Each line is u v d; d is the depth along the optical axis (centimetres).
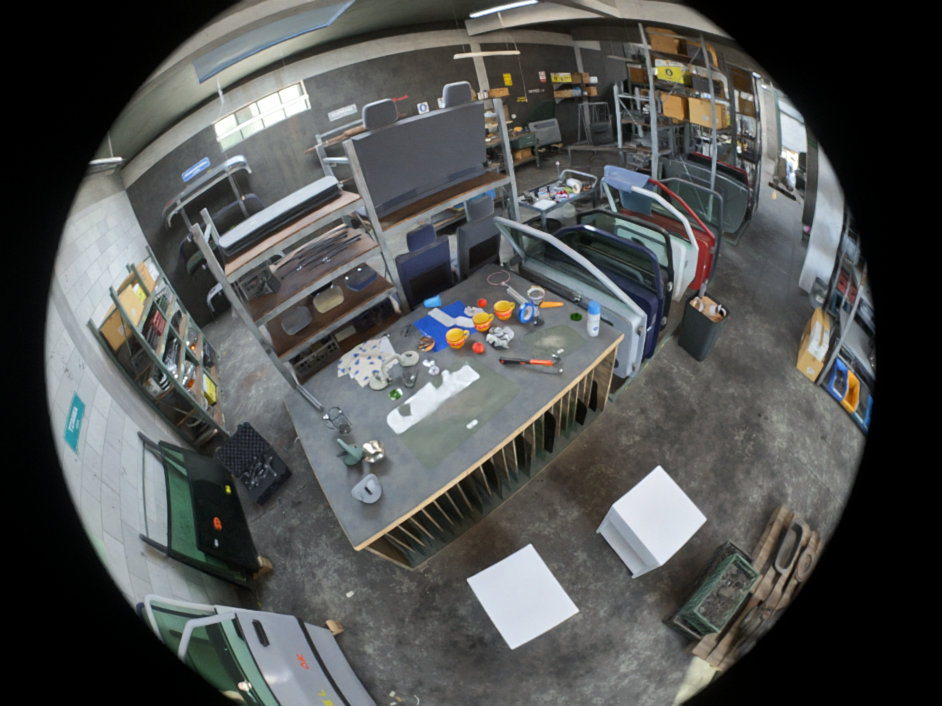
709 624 85.3
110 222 209.6
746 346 243.9
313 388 194.9
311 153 459.0
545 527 192.4
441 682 127.0
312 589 180.8
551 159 695.0
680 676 84.7
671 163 373.3
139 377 212.4
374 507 136.3
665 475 146.2
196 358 309.5
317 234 545.3
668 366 254.2
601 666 115.5
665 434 214.6
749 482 164.7
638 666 106.2
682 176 374.7
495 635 147.7
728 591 99.8
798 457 154.7
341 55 375.9
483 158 262.0
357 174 192.9
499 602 123.2
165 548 124.1
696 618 97.1
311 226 193.9
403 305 270.0
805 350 190.3
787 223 385.5
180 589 114.0
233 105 324.4
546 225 337.7
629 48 675.2
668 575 145.8
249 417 308.7
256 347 393.7
